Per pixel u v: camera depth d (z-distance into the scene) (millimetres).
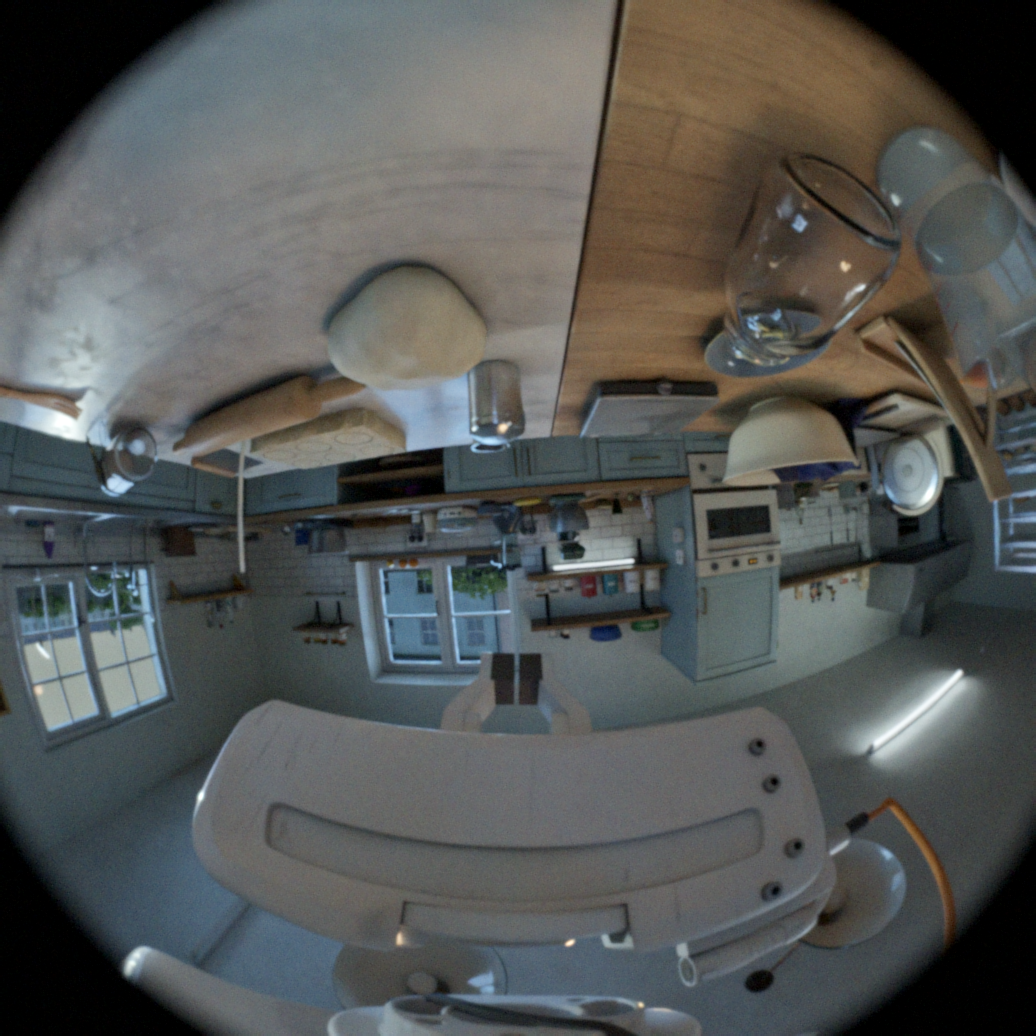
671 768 81
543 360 393
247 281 168
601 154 119
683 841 60
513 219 175
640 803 72
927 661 1448
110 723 748
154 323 152
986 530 1557
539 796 76
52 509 447
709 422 653
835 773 1028
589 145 112
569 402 538
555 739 94
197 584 1798
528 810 72
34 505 345
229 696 1876
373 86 58
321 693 2330
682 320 299
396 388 297
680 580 1937
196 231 98
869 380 353
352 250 178
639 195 148
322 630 2130
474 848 62
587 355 383
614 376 444
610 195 151
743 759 78
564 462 1763
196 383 272
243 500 1847
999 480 115
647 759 85
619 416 529
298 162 90
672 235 182
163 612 1424
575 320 309
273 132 62
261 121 51
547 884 53
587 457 1754
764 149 84
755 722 90
